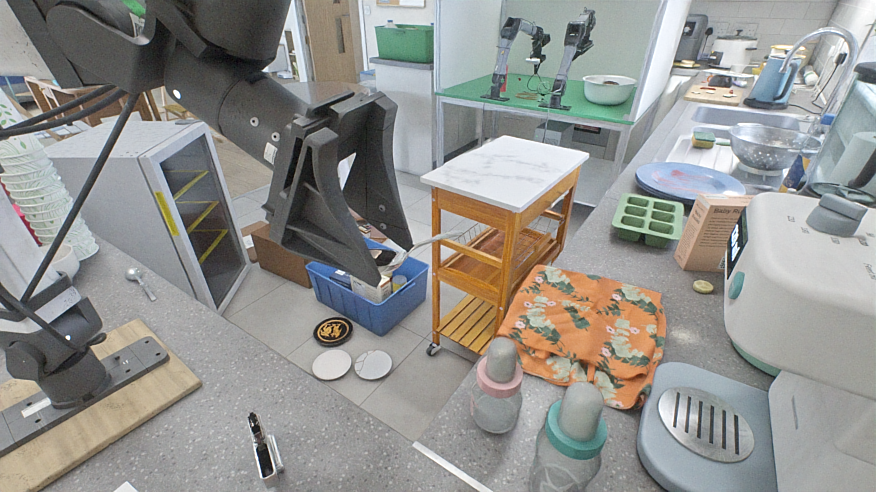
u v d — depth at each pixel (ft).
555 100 7.872
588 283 2.502
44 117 1.371
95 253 2.869
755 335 1.099
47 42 0.884
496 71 8.352
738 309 1.148
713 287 2.579
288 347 6.118
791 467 1.361
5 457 1.602
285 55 24.191
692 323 2.302
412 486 1.545
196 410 1.818
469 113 12.067
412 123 10.942
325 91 9.659
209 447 1.673
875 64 2.146
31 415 1.718
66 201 2.660
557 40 10.179
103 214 5.367
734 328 1.161
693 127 5.501
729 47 9.105
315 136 0.783
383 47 10.416
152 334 2.158
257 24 0.858
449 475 1.580
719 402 1.736
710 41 10.433
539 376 1.969
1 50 0.938
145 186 5.171
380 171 1.064
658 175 3.902
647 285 2.592
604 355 2.037
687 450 1.570
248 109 0.911
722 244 2.602
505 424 1.765
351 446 1.677
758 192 3.772
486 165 4.701
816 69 8.426
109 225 5.459
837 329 0.972
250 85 0.922
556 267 2.753
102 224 5.448
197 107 0.944
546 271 2.604
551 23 10.079
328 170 0.838
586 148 11.487
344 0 19.420
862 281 0.987
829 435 1.214
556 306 2.330
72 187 5.147
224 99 0.916
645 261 2.819
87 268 2.718
